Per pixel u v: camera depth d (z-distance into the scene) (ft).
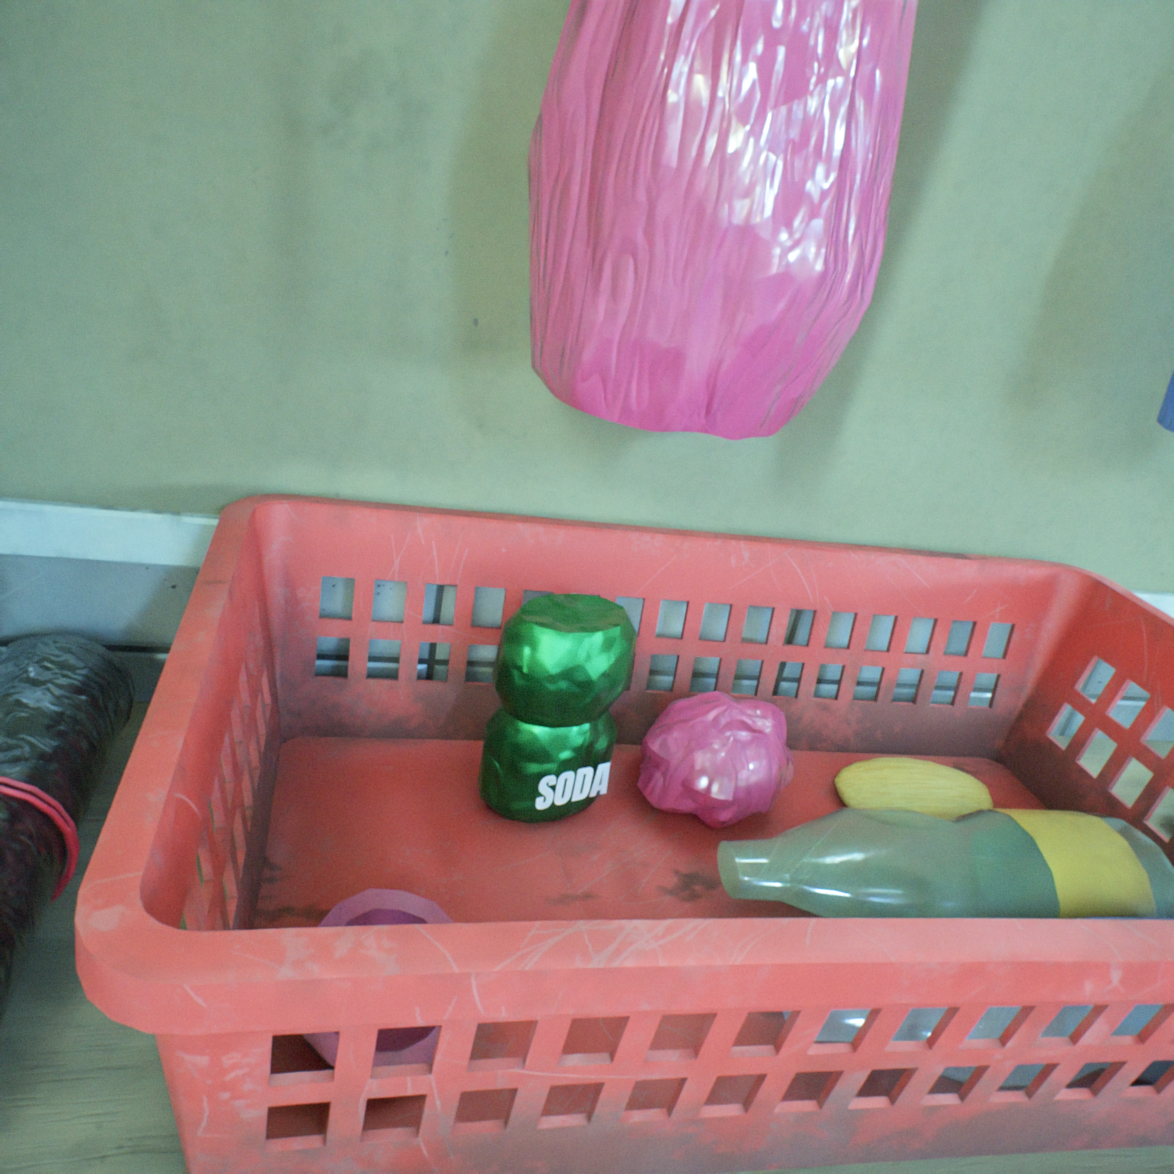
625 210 0.974
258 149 1.262
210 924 0.930
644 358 1.037
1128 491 1.778
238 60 1.216
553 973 0.703
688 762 1.433
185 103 1.226
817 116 0.933
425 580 1.488
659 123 0.917
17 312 1.295
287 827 1.331
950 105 1.408
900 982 0.783
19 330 1.305
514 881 1.309
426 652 1.624
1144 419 1.715
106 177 1.245
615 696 1.369
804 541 1.636
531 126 1.311
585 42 0.971
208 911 0.924
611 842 1.417
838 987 0.771
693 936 0.745
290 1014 0.669
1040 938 0.818
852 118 0.959
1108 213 1.530
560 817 1.430
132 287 1.307
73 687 1.267
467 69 1.267
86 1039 1.020
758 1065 0.890
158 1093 0.980
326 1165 0.861
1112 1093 1.038
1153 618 1.597
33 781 1.101
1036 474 1.724
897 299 1.524
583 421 1.513
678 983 0.734
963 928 0.811
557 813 1.412
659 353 1.030
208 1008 0.652
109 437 1.388
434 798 1.439
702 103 0.914
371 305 1.373
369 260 1.346
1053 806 1.704
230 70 1.219
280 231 1.309
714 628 1.717
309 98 1.248
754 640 1.746
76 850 1.115
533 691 1.308
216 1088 0.764
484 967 0.690
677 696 1.652
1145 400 1.697
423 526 1.461
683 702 1.504
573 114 0.994
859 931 0.785
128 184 1.253
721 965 0.734
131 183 1.253
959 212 1.482
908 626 1.709
